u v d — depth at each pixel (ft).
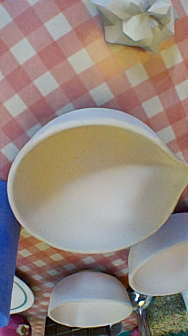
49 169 0.560
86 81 0.496
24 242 0.817
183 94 0.522
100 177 0.613
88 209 0.626
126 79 0.497
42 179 0.554
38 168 0.528
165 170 0.494
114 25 0.379
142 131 0.360
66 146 0.541
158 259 0.830
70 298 0.734
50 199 0.580
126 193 0.613
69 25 0.421
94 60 0.469
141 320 0.938
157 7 0.308
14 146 0.582
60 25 0.419
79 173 0.601
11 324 1.151
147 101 0.531
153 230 0.507
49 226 0.544
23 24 0.411
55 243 0.522
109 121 0.347
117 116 0.370
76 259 0.895
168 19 0.334
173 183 0.468
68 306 0.957
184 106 0.540
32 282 1.009
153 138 0.368
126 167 0.588
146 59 0.471
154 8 0.309
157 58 0.470
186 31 0.432
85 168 0.596
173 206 0.464
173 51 0.460
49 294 1.095
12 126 0.548
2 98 0.504
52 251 0.855
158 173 0.522
